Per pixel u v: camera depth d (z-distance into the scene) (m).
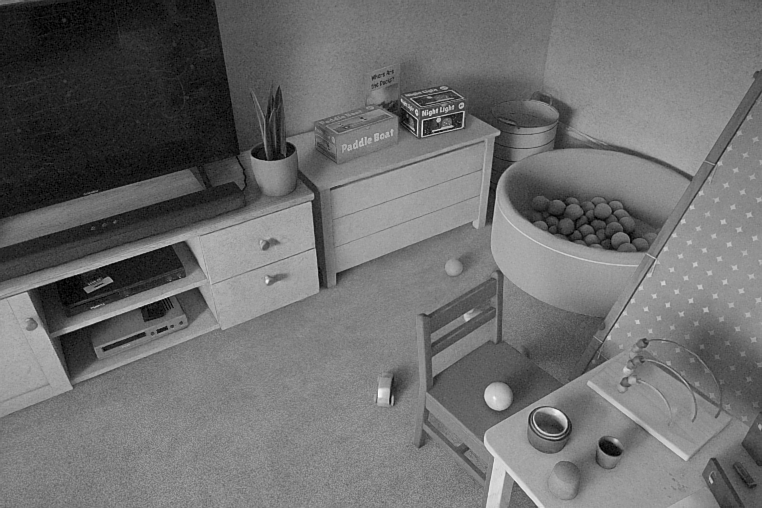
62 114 1.673
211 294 1.966
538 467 1.157
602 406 1.272
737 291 1.578
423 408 1.605
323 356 2.018
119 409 1.849
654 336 1.725
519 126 2.615
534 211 2.699
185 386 1.919
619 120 2.665
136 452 1.725
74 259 1.658
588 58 2.701
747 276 1.563
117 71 1.692
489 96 2.840
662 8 2.326
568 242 2.053
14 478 1.662
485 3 2.552
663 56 2.386
